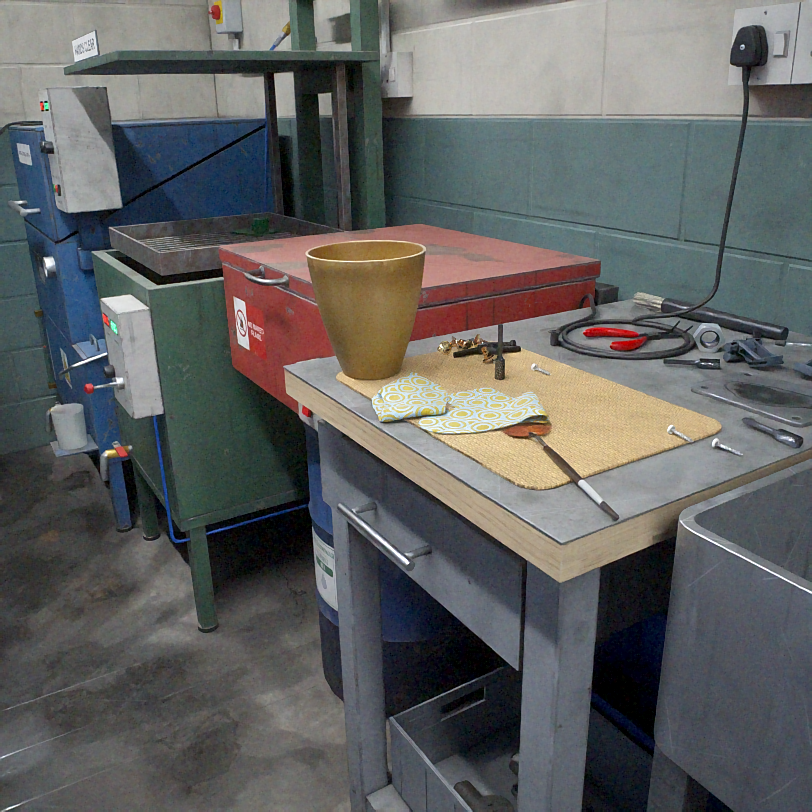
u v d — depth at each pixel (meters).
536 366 1.027
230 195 2.521
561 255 1.463
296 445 1.963
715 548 0.628
